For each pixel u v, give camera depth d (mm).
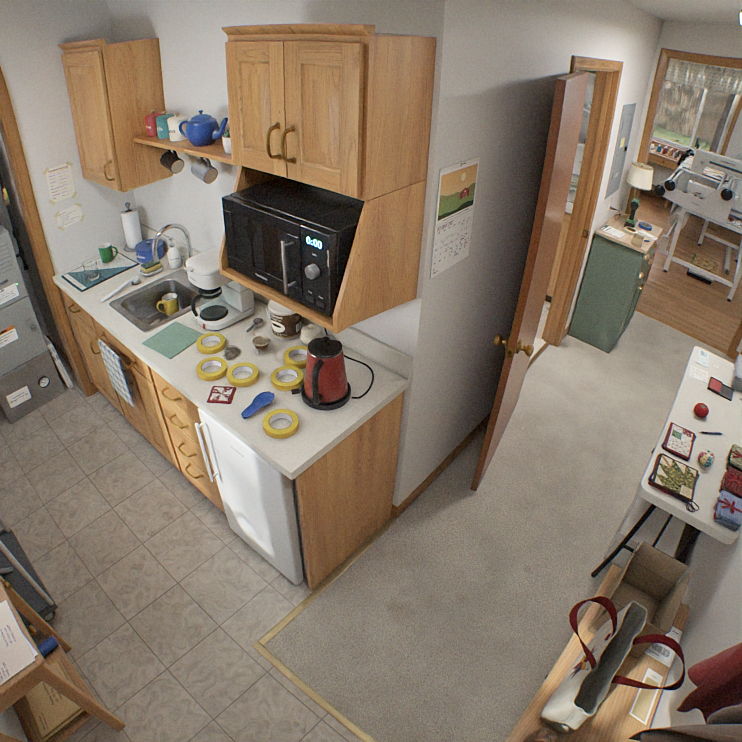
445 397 2338
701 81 5658
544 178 1621
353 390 1916
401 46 1143
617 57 2372
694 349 2450
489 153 1686
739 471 1745
